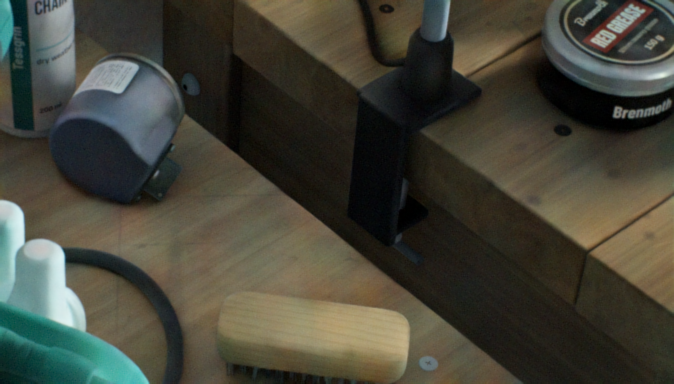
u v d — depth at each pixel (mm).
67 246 944
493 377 897
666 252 902
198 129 1023
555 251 918
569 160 951
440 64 956
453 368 899
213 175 995
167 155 1004
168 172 961
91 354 486
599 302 906
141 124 948
